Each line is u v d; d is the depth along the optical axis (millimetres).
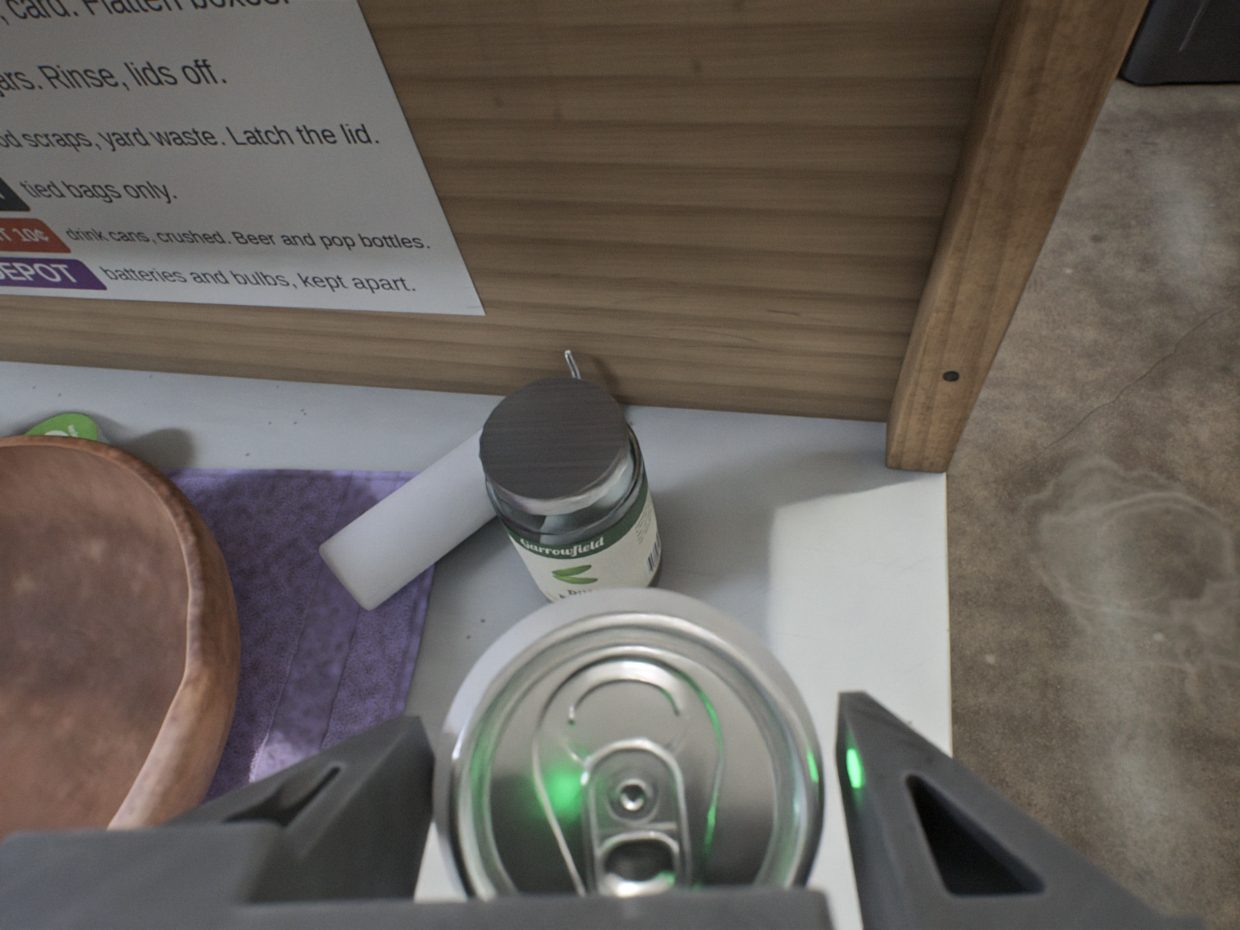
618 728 120
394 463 565
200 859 78
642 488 390
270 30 356
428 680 474
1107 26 254
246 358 608
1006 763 1212
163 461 601
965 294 363
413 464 562
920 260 398
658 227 413
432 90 367
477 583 504
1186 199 1750
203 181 448
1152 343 1568
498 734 121
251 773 457
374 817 105
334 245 474
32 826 442
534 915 70
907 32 304
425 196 425
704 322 470
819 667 442
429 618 496
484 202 421
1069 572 1352
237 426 608
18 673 495
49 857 80
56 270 554
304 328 557
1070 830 1152
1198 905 1082
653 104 351
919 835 99
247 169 433
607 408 372
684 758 119
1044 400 1537
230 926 72
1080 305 1643
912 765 108
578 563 397
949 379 413
